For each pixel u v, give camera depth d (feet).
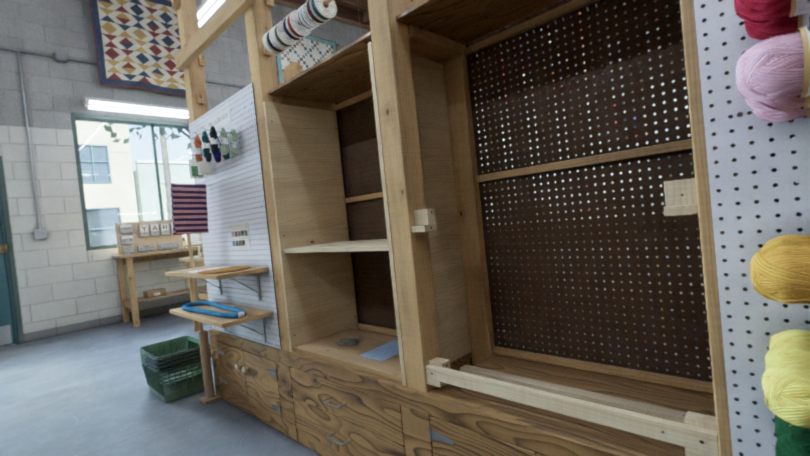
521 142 4.726
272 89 6.039
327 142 6.790
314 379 5.610
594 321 4.326
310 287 6.397
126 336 14.381
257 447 6.074
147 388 9.012
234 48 21.351
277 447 6.017
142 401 8.297
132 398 8.514
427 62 5.033
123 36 17.486
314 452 5.784
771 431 2.346
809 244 1.633
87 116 16.752
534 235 4.713
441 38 4.702
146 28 18.156
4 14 15.150
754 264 1.713
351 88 6.244
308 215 6.447
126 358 11.577
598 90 4.106
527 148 4.682
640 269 3.981
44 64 15.879
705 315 3.650
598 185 4.183
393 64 4.185
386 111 4.302
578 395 3.724
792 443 1.898
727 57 2.356
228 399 7.826
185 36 7.936
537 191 4.642
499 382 3.672
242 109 6.492
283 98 6.263
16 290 14.950
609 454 2.945
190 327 14.792
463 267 5.293
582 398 3.701
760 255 1.701
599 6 4.034
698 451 2.636
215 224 7.624
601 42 4.049
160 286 18.277
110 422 7.456
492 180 5.033
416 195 4.313
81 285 16.294
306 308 6.325
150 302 17.964
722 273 2.440
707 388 3.632
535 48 4.518
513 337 5.017
